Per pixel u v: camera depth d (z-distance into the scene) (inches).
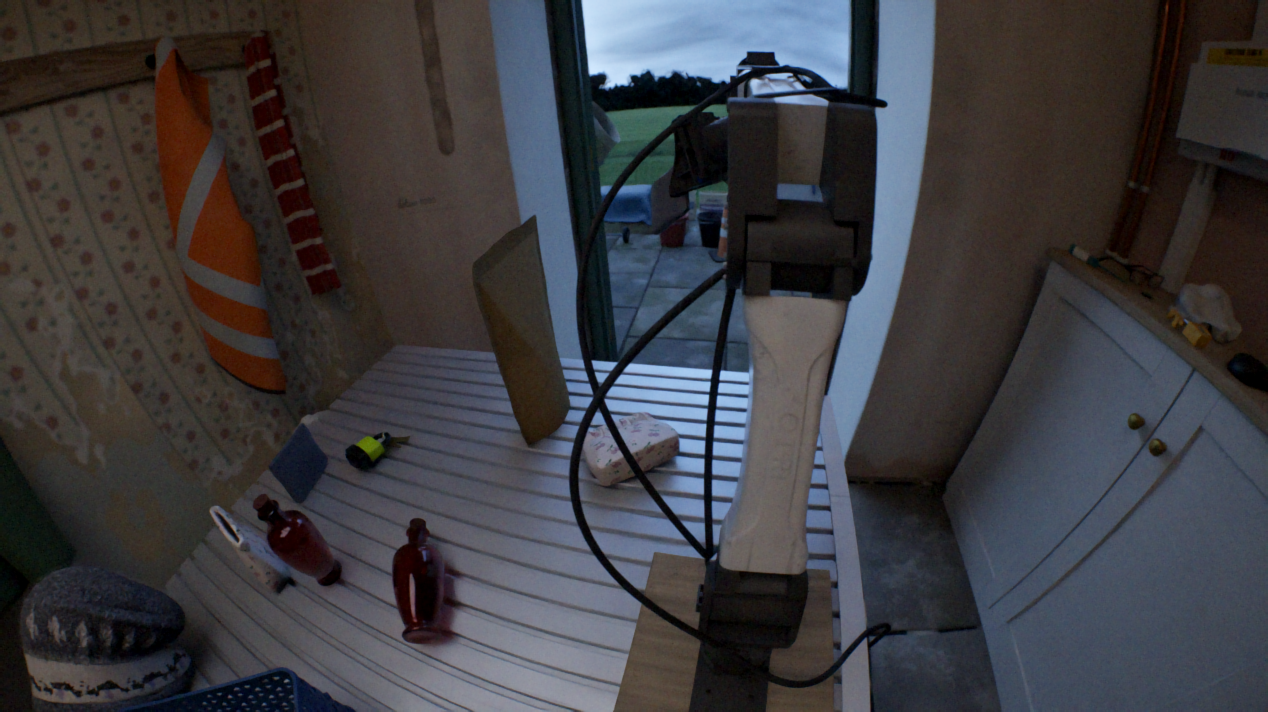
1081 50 18.98
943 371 42.49
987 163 28.84
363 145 41.89
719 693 11.78
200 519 28.30
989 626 31.14
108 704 5.86
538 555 18.24
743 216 9.03
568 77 49.33
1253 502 7.11
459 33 32.92
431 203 44.99
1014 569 29.33
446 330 55.97
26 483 10.99
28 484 11.16
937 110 27.92
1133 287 20.10
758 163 8.52
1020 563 28.65
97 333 18.66
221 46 23.85
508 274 20.58
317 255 40.44
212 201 24.26
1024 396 32.95
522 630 15.45
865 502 51.05
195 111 21.92
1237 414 8.96
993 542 34.41
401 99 37.91
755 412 9.99
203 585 14.91
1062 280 26.78
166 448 25.42
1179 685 8.00
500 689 13.19
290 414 41.41
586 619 15.44
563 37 46.10
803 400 9.51
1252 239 10.24
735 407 26.06
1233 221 11.75
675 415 25.93
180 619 10.95
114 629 7.35
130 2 13.64
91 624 6.56
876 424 49.15
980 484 39.38
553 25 45.35
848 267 8.73
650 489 12.07
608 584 16.93
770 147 8.33
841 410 58.02
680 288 114.09
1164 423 14.77
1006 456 35.04
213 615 13.72
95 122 14.96
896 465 52.35
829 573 15.54
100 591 7.62
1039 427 29.97
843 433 55.98
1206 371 11.29
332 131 41.30
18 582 8.36
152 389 24.21
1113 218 25.87
